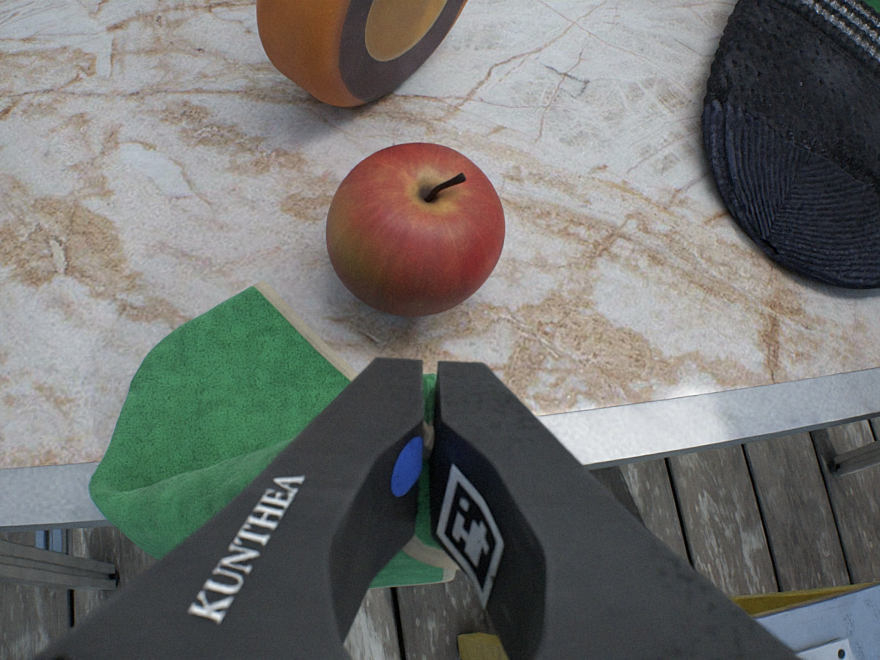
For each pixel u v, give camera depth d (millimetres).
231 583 69
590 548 78
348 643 888
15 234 260
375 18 253
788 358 288
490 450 96
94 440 231
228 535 75
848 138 308
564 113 328
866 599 533
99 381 240
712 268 302
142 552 895
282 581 70
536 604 79
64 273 256
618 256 296
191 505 173
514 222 296
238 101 304
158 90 301
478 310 275
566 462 95
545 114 326
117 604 64
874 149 306
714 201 319
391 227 214
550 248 293
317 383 249
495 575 95
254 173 288
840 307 305
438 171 227
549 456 96
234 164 288
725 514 1041
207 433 228
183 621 63
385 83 300
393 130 308
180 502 175
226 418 232
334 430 98
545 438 100
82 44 308
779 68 322
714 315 291
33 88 292
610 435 262
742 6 356
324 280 271
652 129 333
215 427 229
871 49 344
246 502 81
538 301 281
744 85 316
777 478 1080
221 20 325
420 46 302
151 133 290
